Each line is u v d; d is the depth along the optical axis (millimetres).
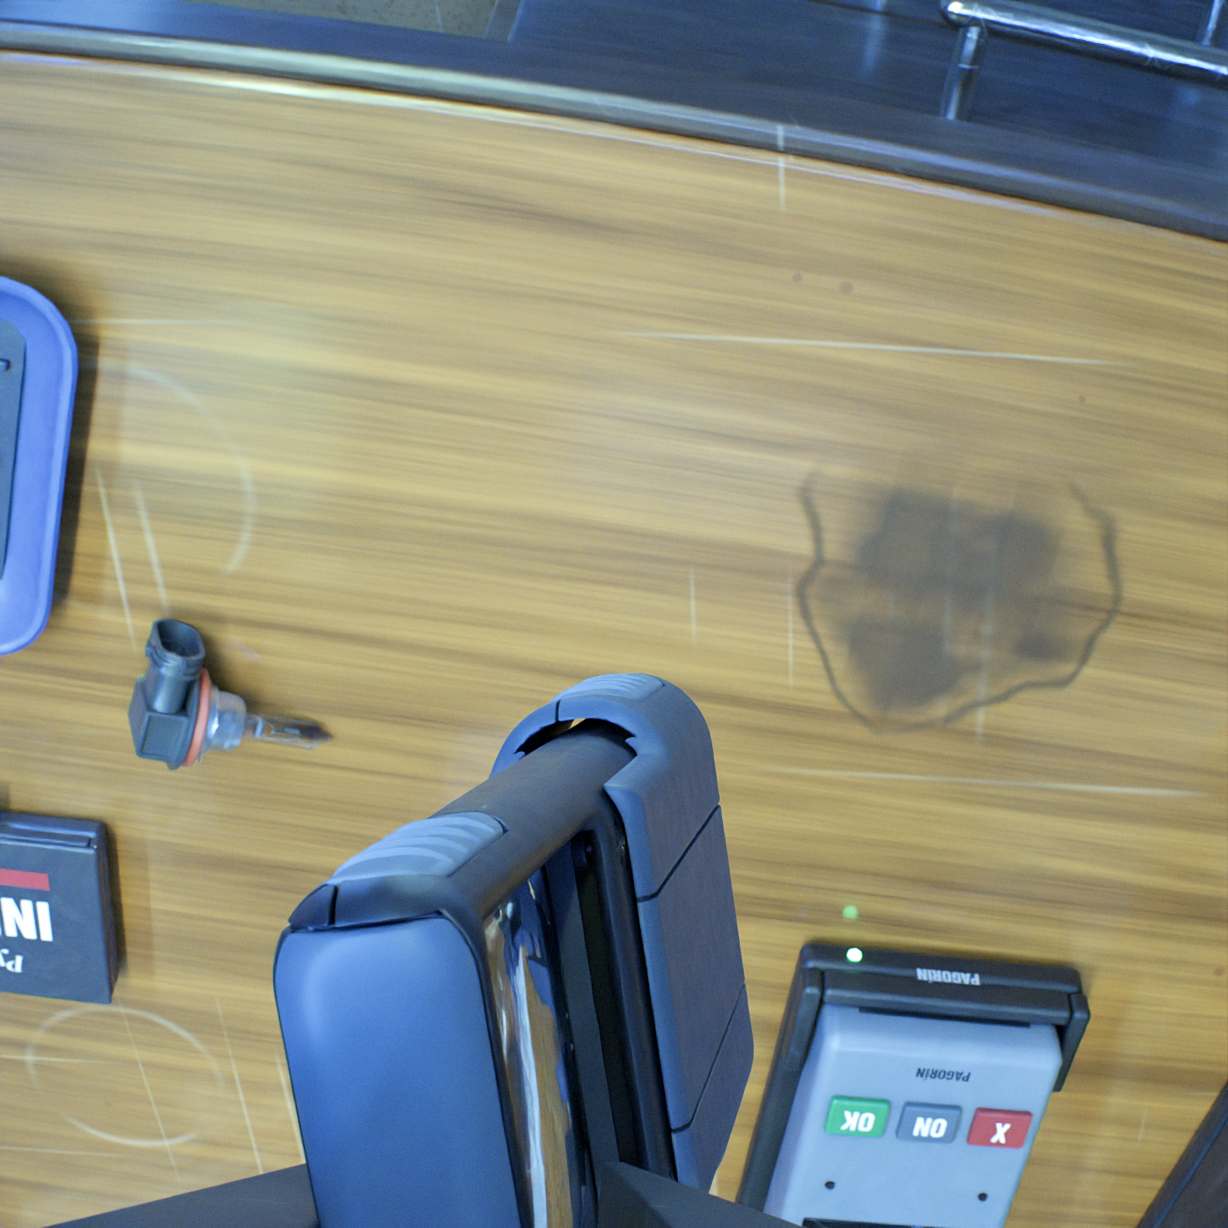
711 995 168
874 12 630
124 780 560
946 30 624
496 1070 102
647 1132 143
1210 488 494
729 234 452
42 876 561
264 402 481
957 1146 593
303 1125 103
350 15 722
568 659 531
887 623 522
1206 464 490
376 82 429
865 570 511
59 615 523
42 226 449
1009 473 493
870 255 455
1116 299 461
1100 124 562
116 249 454
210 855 578
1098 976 607
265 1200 110
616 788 144
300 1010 101
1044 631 523
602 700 166
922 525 502
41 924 573
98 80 426
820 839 571
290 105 431
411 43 441
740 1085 180
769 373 476
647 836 145
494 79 429
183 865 580
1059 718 542
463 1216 101
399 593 518
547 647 529
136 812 567
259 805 565
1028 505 499
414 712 543
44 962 584
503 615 522
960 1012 579
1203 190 459
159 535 506
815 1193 604
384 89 431
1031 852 574
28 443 482
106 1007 620
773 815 566
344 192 445
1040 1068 576
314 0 717
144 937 600
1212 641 525
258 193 445
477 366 475
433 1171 101
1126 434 485
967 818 566
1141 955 601
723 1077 169
